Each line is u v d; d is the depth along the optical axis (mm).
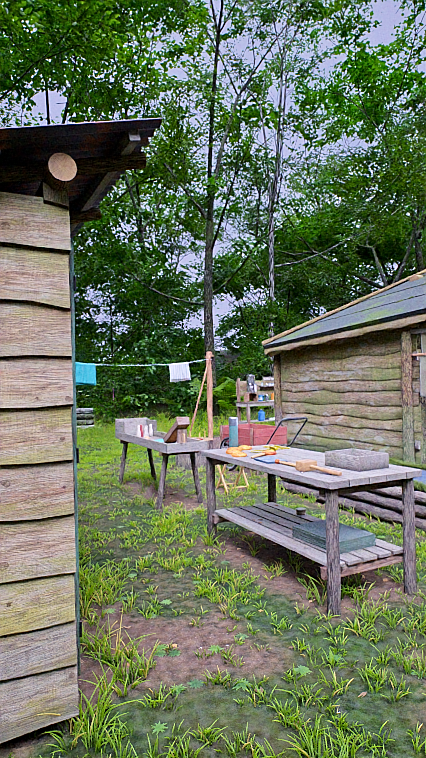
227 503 5430
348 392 8105
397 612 2755
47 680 1834
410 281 9528
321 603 2928
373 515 4672
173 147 16254
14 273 1805
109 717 1956
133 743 1811
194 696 2079
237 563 3613
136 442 5960
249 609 2867
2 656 1762
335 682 2142
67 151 1926
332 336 8079
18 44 24012
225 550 3794
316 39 34603
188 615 2809
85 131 1800
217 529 4383
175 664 2322
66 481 1874
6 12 14637
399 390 7172
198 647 2467
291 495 5751
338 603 2752
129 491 6154
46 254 1864
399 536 4134
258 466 3352
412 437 6883
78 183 2317
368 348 7694
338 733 1845
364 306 8991
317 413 8786
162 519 4812
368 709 1975
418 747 1735
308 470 3052
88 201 2469
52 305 1856
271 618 2681
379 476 2875
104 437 12758
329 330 8086
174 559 3722
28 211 1833
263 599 2996
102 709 1938
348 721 1908
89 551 3910
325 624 2675
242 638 2545
